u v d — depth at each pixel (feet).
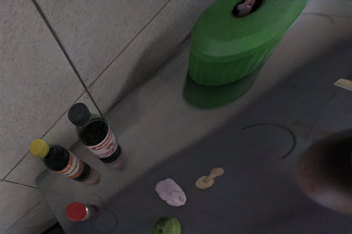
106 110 1.534
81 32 0.918
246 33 0.814
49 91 1.120
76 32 0.907
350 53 0.828
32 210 2.700
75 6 0.814
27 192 2.134
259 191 0.951
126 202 1.336
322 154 0.846
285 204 0.896
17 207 2.360
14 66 0.906
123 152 1.384
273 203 0.919
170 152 1.204
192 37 0.966
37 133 1.381
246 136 1.000
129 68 1.264
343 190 0.803
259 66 0.997
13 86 0.989
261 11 0.784
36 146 1.093
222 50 0.878
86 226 1.501
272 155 0.937
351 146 0.802
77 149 1.625
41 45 0.883
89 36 0.953
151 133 1.283
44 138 1.467
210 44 0.899
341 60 0.840
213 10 0.892
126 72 1.282
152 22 1.054
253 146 0.980
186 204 1.126
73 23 0.867
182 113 1.186
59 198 1.687
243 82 1.028
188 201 1.122
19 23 0.772
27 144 1.433
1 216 2.365
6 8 0.714
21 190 2.025
